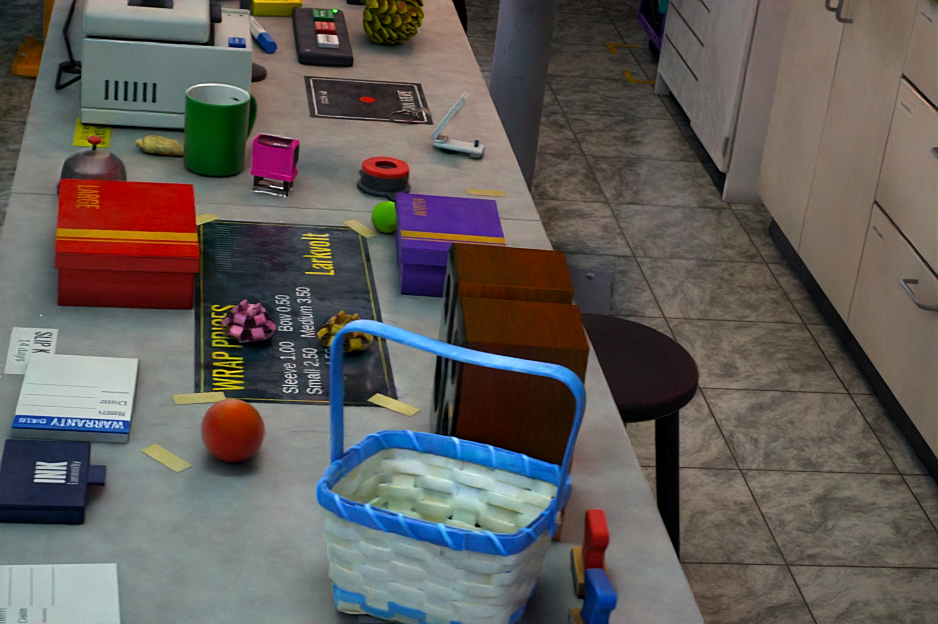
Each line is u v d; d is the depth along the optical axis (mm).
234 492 1673
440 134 2504
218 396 1826
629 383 2619
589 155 5189
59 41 2717
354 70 2752
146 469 1691
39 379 1794
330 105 2605
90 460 1694
